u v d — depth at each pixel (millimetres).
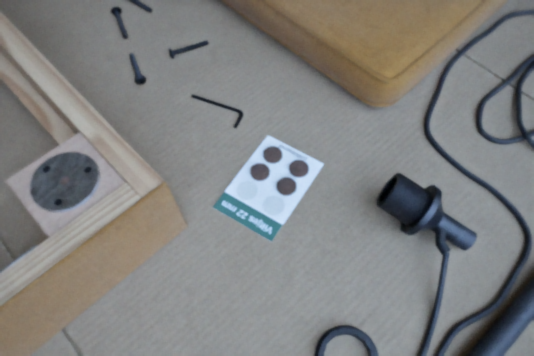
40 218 357
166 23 592
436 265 432
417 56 475
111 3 611
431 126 509
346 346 397
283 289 422
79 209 360
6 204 467
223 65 556
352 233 448
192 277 428
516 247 440
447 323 406
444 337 400
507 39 573
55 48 572
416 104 524
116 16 587
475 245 441
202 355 394
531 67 542
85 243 342
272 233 447
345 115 518
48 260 338
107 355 395
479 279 425
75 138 393
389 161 488
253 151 495
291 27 515
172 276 429
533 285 404
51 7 608
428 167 484
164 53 566
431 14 493
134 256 412
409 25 485
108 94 535
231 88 538
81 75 550
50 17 599
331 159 489
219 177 480
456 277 426
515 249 439
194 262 435
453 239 424
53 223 355
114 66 556
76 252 340
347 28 485
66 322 402
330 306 414
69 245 344
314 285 423
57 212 359
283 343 399
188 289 423
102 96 534
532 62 554
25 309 342
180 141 502
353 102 526
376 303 415
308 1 505
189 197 469
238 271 430
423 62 483
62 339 402
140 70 553
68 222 355
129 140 504
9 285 329
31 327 365
